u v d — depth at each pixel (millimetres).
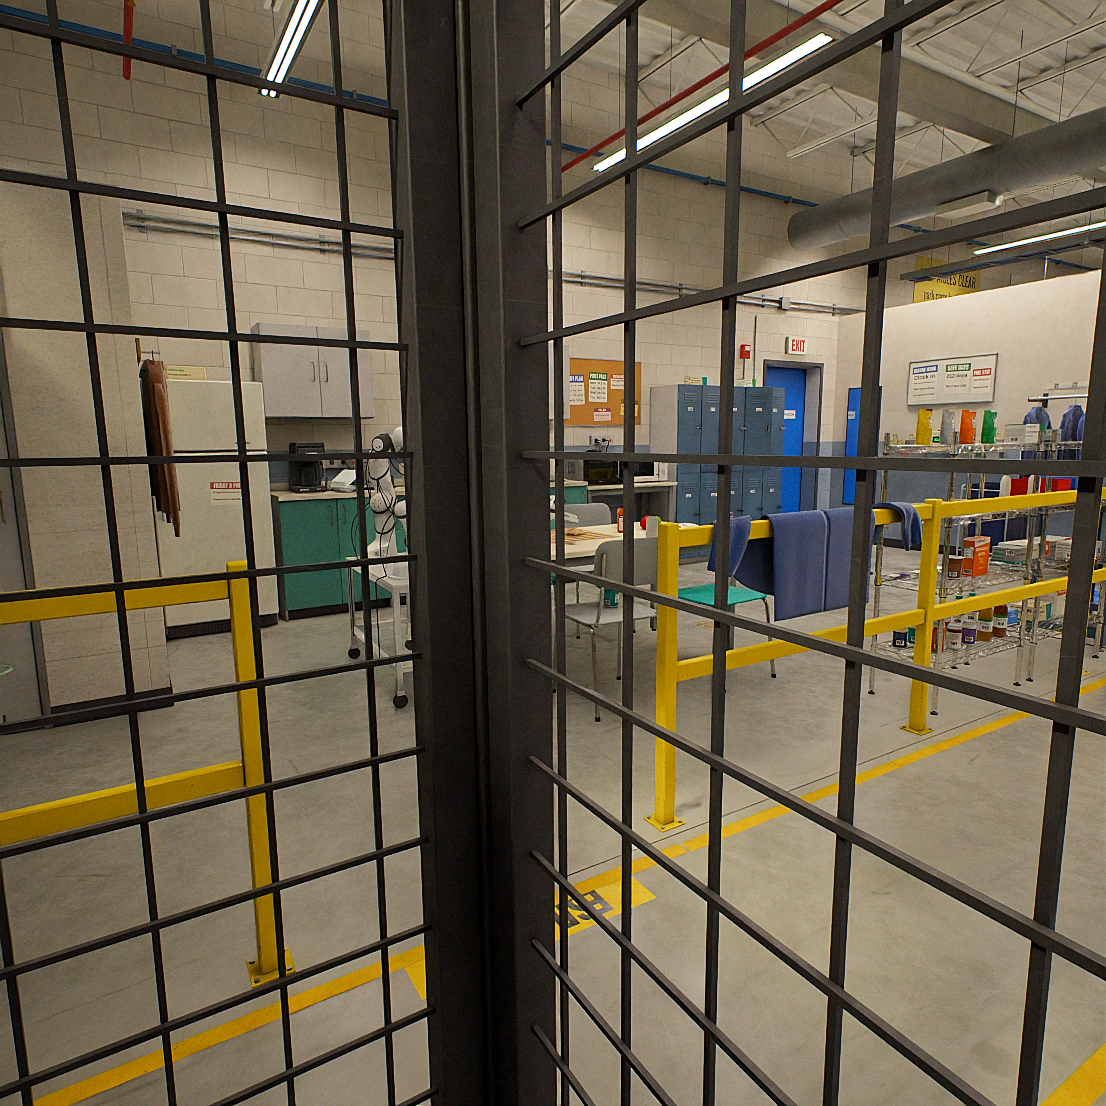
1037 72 6644
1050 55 6363
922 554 3033
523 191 375
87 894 2070
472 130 387
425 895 464
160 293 4964
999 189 5897
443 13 376
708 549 4014
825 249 8335
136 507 3343
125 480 3307
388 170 5652
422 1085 1446
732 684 3749
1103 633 4214
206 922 1941
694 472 7137
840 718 3286
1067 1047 1525
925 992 1674
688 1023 1590
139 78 4751
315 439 5626
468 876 453
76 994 1698
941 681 200
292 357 5160
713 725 287
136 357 3268
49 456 3148
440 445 406
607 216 6748
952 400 7524
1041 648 4330
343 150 373
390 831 2376
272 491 5469
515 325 382
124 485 3307
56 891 2086
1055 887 185
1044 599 4136
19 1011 348
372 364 5781
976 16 5629
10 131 4451
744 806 2513
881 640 4527
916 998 1656
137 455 3318
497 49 358
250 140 5129
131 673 353
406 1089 1438
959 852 2229
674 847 2264
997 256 7826
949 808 2490
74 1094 1439
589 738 3092
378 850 434
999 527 6851
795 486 8914
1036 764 2816
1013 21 5867
